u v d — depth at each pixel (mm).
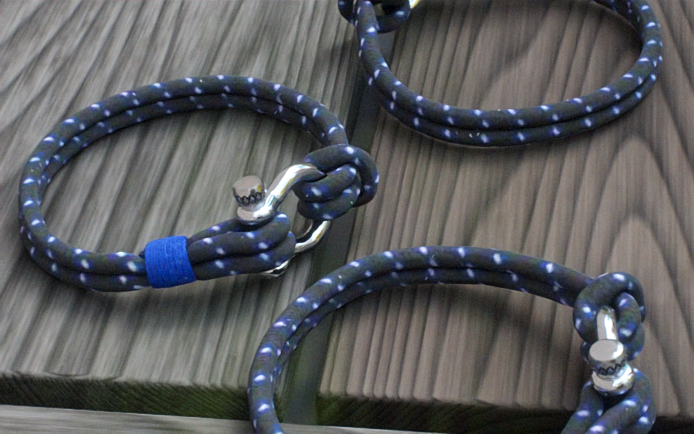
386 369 336
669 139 392
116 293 357
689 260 357
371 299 352
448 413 329
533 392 329
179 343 344
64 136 389
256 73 421
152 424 327
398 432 323
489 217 372
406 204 377
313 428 324
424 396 329
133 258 348
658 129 395
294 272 360
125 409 340
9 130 406
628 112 401
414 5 435
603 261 358
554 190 379
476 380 332
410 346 341
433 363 336
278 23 439
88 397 340
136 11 447
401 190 381
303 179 356
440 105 389
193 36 436
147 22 442
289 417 343
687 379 329
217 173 389
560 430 328
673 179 380
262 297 354
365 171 363
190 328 347
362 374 335
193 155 395
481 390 330
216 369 337
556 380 331
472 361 336
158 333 346
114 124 400
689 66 415
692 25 429
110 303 355
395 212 375
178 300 354
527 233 367
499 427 330
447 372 334
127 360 340
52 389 340
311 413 343
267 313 350
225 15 443
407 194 380
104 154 397
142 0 451
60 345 345
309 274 361
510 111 386
